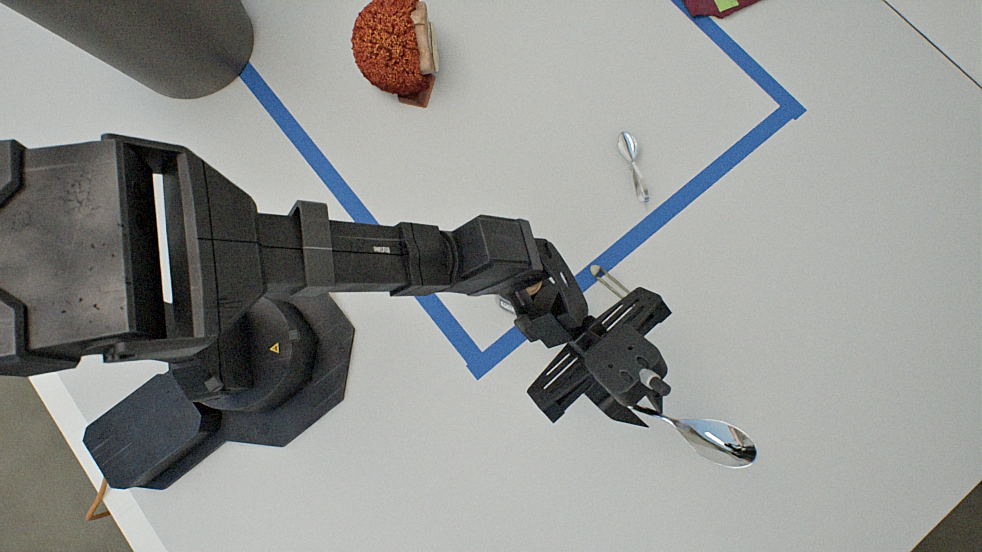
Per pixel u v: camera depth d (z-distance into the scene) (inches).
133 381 25.08
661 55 28.43
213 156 27.44
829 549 23.29
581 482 23.96
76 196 8.99
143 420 22.62
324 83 28.26
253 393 21.74
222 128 27.77
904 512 23.57
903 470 23.94
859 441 24.22
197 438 23.01
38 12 19.64
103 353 9.24
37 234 8.76
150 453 22.34
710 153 27.23
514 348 25.23
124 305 8.69
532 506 23.77
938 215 26.42
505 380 24.93
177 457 23.30
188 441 22.51
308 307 25.37
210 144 27.59
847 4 28.97
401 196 26.89
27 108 28.12
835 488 23.81
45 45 28.90
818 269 25.91
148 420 22.62
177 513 23.84
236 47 27.11
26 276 8.58
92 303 8.63
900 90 27.87
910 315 25.40
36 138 27.75
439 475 24.08
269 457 24.31
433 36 26.39
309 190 27.01
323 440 24.44
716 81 28.08
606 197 26.78
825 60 28.28
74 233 8.85
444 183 27.02
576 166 27.15
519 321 17.77
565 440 24.34
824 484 23.85
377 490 23.97
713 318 25.45
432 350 25.26
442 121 27.74
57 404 25.01
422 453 24.28
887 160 27.06
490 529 23.58
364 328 25.51
